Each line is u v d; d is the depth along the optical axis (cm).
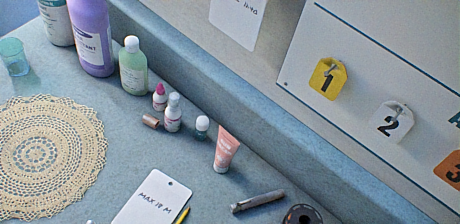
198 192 95.5
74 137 99.2
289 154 92.8
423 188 71.5
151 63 109.4
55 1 100.3
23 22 195.9
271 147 95.9
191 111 106.6
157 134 102.1
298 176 95.7
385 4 56.3
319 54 68.8
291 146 90.6
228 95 94.8
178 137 102.3
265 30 76.5
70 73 108.6
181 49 98.4
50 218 88.9
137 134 101.5
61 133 99.4
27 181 92.5
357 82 67.1
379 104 66.9
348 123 73.9
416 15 54.4
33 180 92.7
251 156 101.8
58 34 108.7
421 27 54.9
